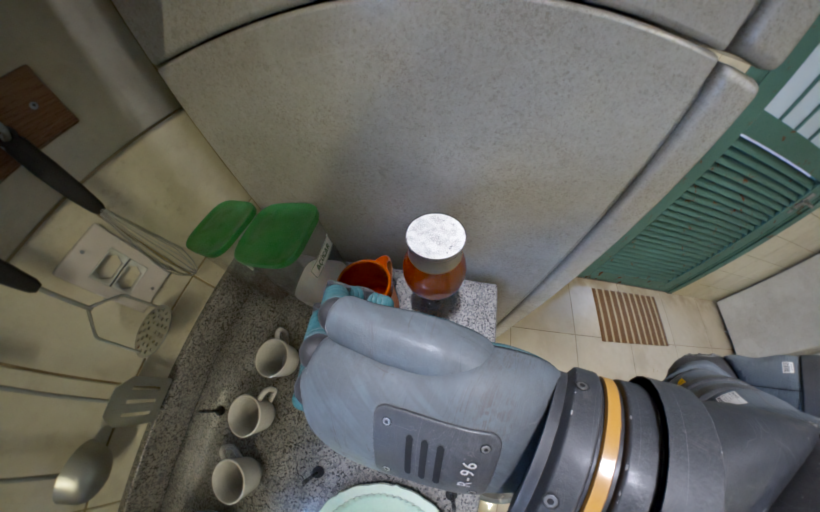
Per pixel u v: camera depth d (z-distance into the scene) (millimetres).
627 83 115
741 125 360
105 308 161
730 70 75
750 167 447
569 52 113
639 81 110
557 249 309
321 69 155
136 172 178
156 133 189
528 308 525
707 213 667
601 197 212
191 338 278
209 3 99
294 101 184
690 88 97
